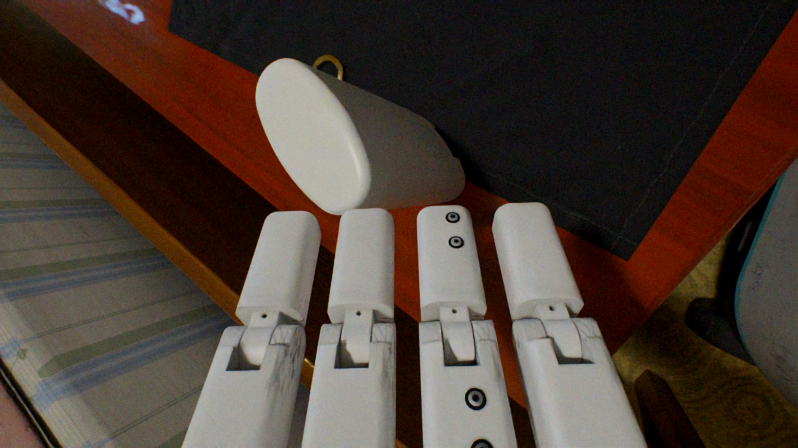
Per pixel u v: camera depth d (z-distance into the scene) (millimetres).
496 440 57
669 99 152
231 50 250
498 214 93
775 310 307
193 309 322
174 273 347
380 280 80
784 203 333
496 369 65
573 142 169
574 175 170
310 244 90
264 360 68
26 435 208
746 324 356
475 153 188
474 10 181
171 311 309
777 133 140
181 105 278
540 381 64
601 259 170
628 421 58
